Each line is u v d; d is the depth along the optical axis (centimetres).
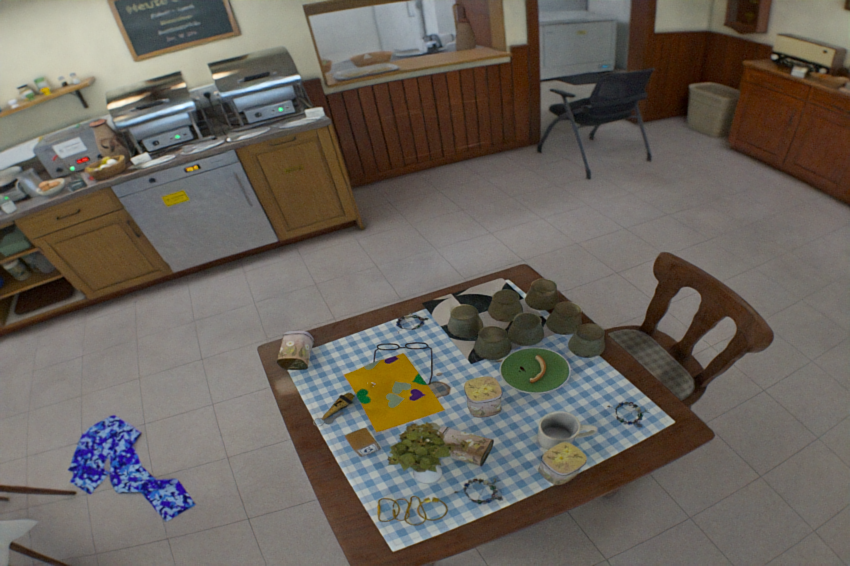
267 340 226.2
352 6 251.3
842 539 115.7
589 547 134.5
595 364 113.3
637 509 143.0
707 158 328.6
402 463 79.4
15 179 204.9
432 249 269.6
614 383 108.2
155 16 201.0
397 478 94.9
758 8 266.6
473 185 321.7
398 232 286.0
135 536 147.1
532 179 321.3
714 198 285.1
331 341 128.5
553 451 86.2
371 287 249.4
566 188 308.2
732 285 222.5
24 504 156.5
